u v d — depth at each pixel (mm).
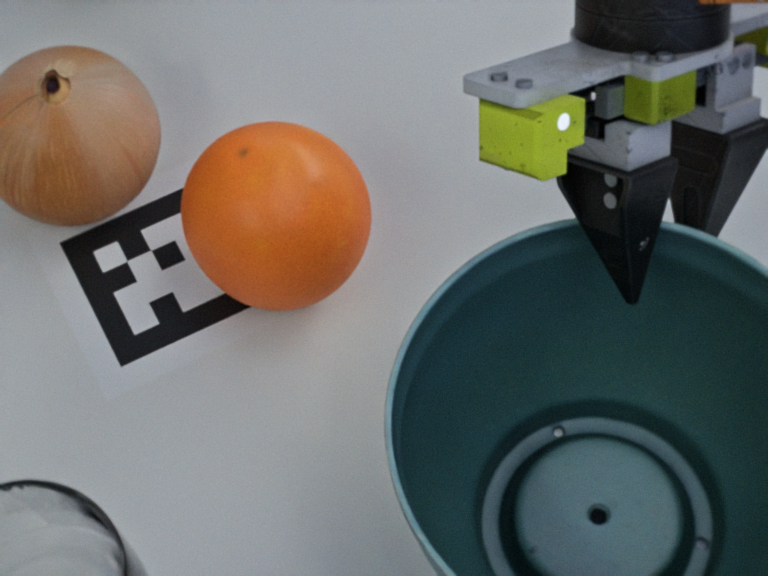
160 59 795
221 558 684
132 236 752
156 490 698
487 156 569
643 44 584
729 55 599
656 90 576
